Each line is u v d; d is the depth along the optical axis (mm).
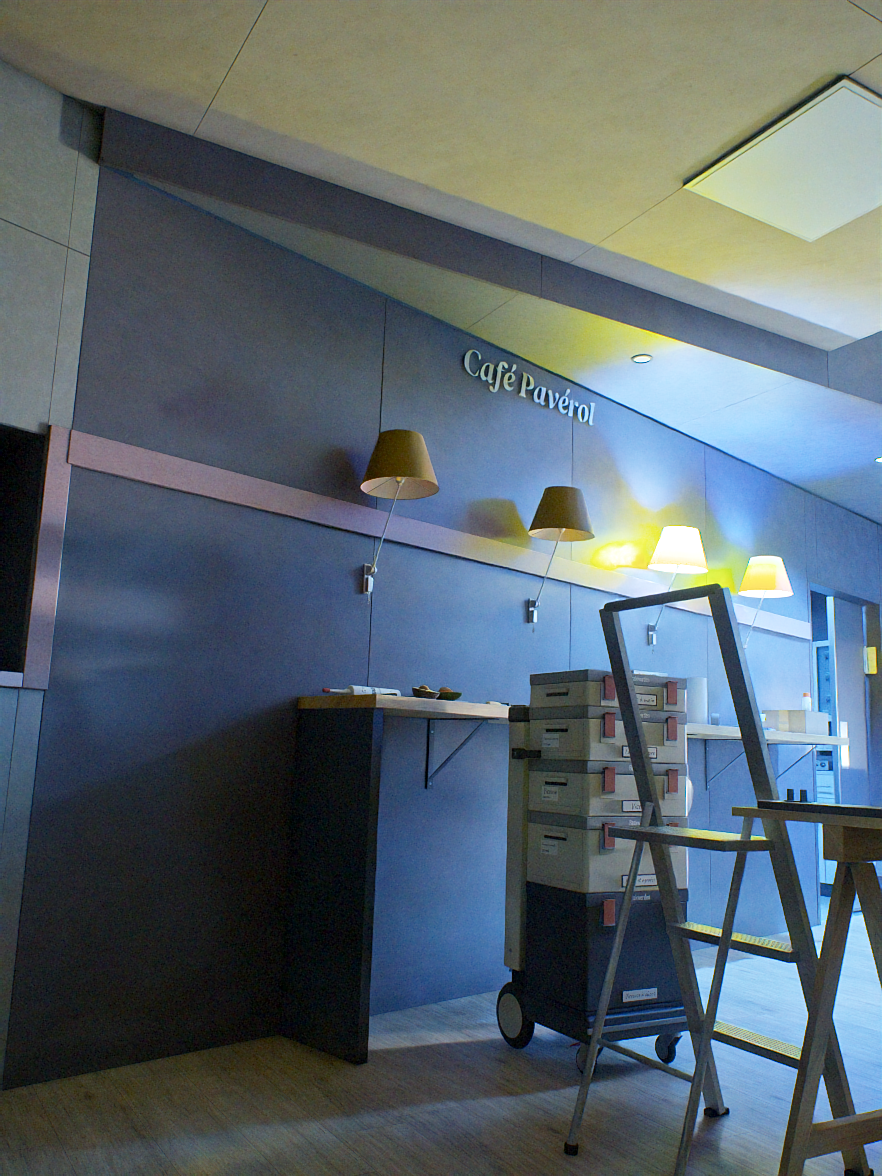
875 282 3827
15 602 2711
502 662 3990
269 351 3328
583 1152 2232
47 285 2794
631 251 3661
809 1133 1835
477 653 3892
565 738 2964
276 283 3379
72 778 2705
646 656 4715
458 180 3250
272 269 3373
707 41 2589
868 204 3276
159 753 2894
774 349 4288
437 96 2841
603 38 2591
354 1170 2092
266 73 2771
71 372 2824
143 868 2822
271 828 3138
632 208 3378
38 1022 2575
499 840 3869
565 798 2929
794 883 2153
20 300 2730
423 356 3851
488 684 3918
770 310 4091
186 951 2889
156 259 3059
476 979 3703
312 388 3443
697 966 4365
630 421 4828
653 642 4724
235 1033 2974
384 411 3674
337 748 3073
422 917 3547
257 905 3073
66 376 2811
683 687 3093
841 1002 3779
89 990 2678
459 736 3774
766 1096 2660
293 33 2613
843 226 3442
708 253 3655
